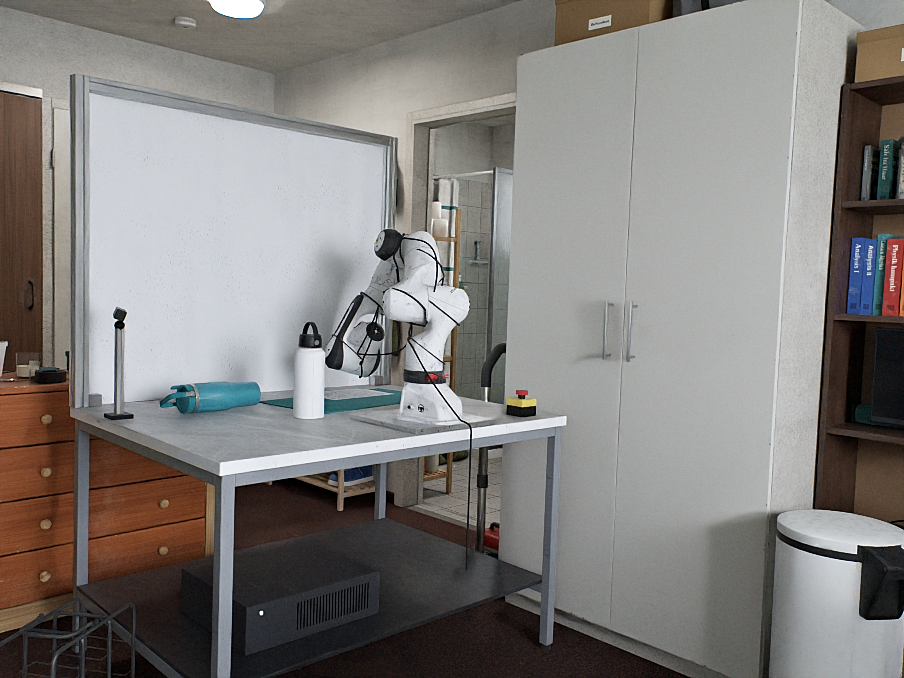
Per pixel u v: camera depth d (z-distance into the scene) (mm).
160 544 3017
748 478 2308
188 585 2275
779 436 2290
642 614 2567
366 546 2922
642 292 2541
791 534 2056
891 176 2448
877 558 1901
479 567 2745
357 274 3165
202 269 2728
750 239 2289
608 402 2640
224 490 1808
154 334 2632
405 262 2481
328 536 3022
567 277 2748
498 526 3246
